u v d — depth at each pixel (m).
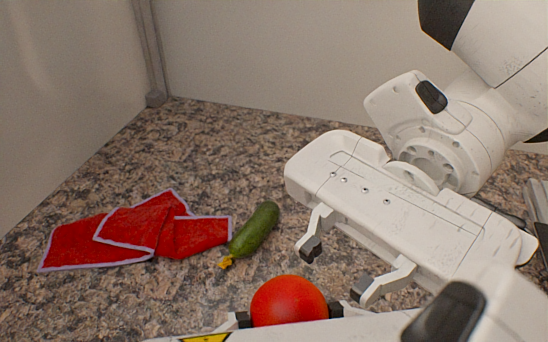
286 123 1.022
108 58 0.889
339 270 0.658
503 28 0.278
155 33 0.997
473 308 0.109
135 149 0.922
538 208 0.734
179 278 0.640
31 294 0.610
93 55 0.840
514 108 0.316
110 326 0.571
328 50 0.915
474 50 0.302
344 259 0.676
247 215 0.756
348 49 0.900
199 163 0.883
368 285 0.271
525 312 0.108
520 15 0.270
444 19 0.301
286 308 0.243
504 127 0.327
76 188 0.810
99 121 0.900
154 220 0.685
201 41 0.992
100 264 0.653
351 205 0.309
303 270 0.657
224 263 0.648
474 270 0.121
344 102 0.991
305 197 0.345
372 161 0.335
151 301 0.605
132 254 0.660
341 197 0.316
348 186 0.323
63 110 0.786
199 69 1.048
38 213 0.751
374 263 0.670
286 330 0.211
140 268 0.654
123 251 0.666
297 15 0.882
